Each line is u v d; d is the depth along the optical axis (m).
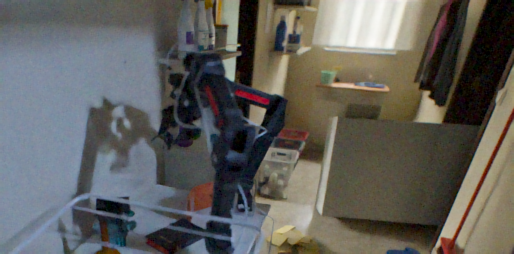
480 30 2.756
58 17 0.987
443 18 3.357
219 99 0.905
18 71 0.904
